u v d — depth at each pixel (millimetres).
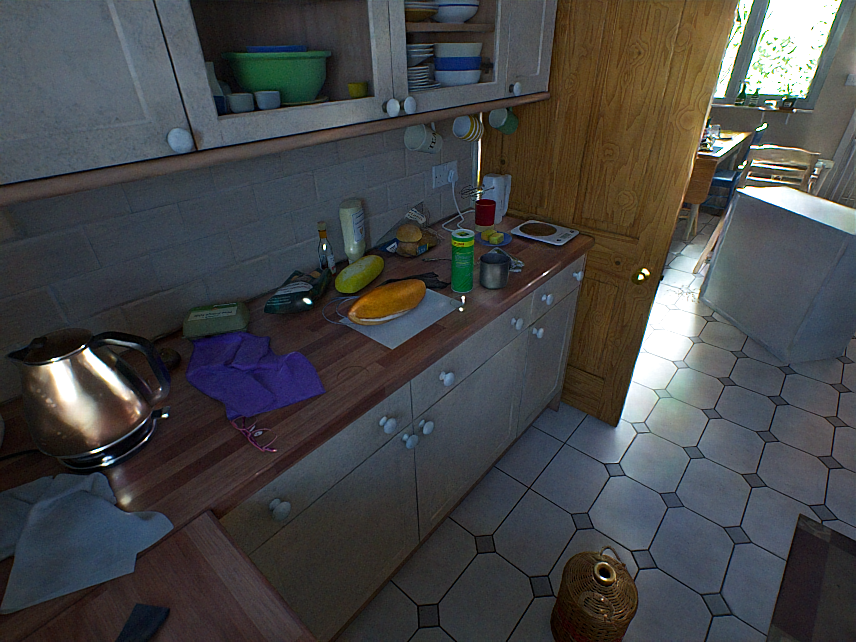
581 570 1256
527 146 1798
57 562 662
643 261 1681
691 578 1514
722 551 1592
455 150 1812
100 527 700
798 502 1753
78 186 675
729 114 4431
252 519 850
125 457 813
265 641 573
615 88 1504
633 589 1223
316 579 1096
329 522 1055
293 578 1022
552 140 1720
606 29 1455
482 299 1316
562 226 1840
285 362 1044
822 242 2241
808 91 4037
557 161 1750
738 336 2723
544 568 1550
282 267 1376
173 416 921
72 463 783
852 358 2523
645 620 1407
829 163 3970
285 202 1308
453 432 1399
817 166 3100
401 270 1490
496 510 1744
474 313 1249
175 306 1168
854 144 3961
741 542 1620
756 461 1925
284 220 1326
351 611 1279
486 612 1434
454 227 1823
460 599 1468
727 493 1793
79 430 737
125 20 660
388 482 1200
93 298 1020
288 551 975
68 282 974
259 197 1242
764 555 1577
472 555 1593
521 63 1443
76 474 800
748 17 4088
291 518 936
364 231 1490
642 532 1657
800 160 2859
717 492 1797
